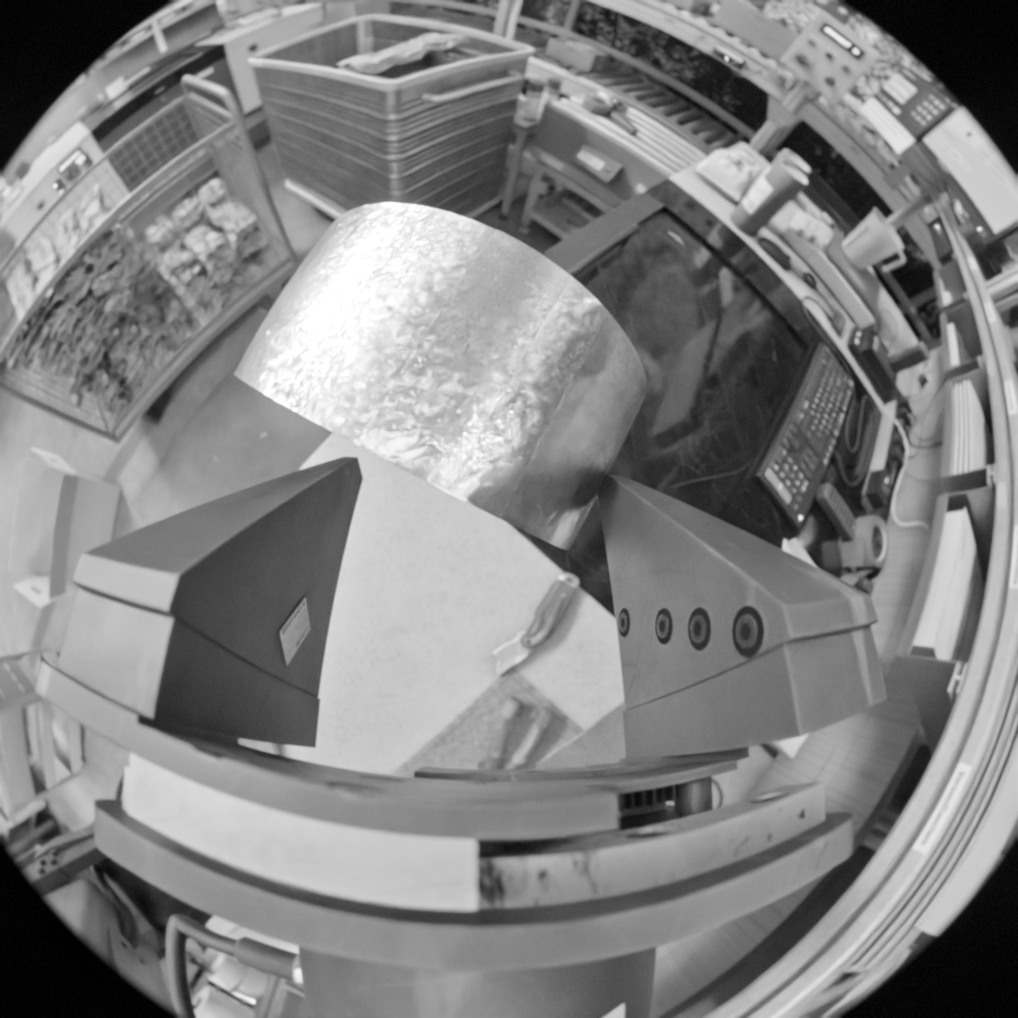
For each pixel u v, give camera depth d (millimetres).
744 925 282
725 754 73
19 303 457
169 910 74
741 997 68
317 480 91
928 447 583
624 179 1081
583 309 95
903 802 367
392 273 84
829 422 610
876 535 575
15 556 742
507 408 93
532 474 101
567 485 112
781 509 577
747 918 291
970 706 102
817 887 255
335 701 451
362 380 84
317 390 84
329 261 89
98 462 1252
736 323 637
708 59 833
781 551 69
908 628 201
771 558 64
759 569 59
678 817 62
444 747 461
